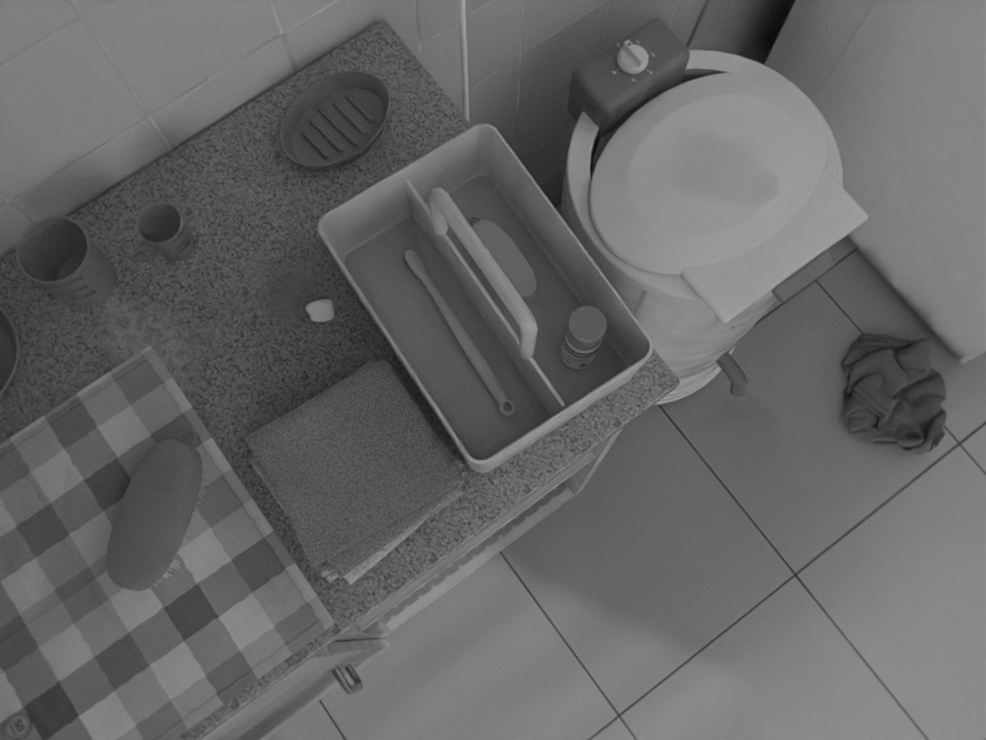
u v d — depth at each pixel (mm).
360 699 1628
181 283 924
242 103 979
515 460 877
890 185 1612
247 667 828
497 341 904
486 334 906
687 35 1573
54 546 856
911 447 1708
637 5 1365
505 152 878
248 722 1026
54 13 739
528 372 859
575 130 1246
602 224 1194
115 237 937
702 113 1219
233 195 948
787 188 1194
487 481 872
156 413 888
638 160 1202
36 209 914
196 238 936
